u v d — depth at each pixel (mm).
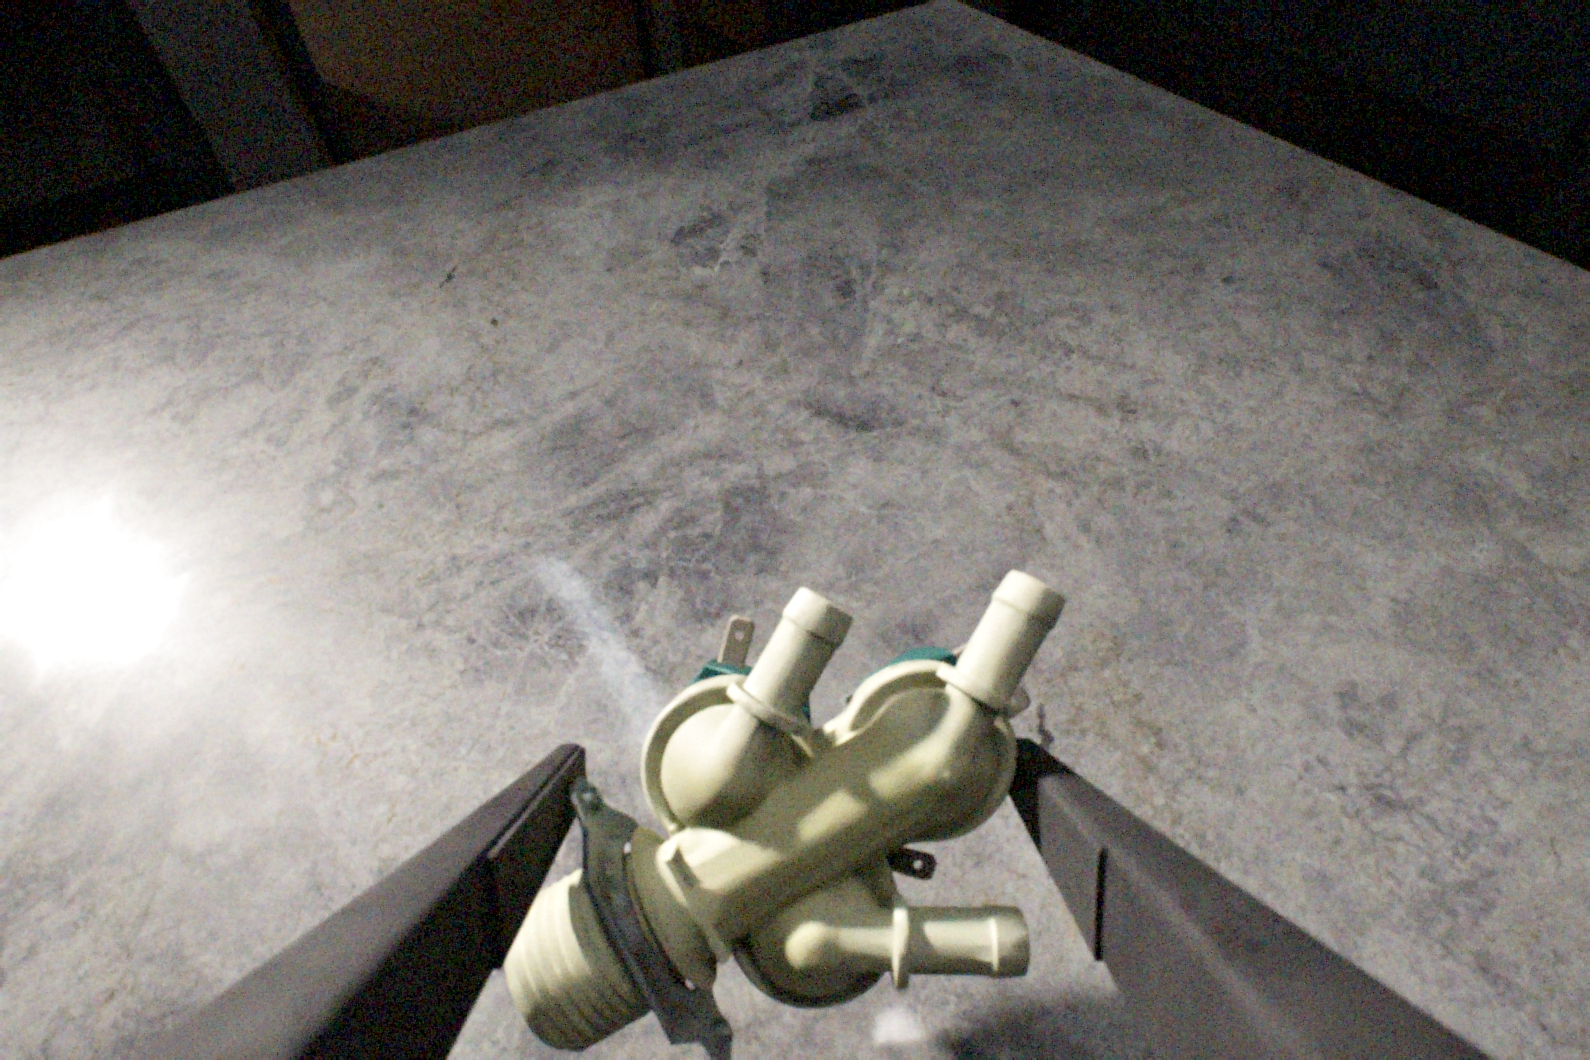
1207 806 215
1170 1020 90
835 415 317
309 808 223
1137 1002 98
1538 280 357
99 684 250
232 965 198
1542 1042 180
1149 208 406
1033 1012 186
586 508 290
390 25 2842
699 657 249
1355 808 214
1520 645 243
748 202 423
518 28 2784
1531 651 241
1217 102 1283
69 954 201
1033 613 133
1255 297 356
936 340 344
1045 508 283
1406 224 389
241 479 305
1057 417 312
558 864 211
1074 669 242
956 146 454
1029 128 465
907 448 304
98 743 238
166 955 200
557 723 237
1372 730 227
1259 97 1227
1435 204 1098
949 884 205
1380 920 196
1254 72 1218
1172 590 259
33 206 1760
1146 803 216
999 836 212
